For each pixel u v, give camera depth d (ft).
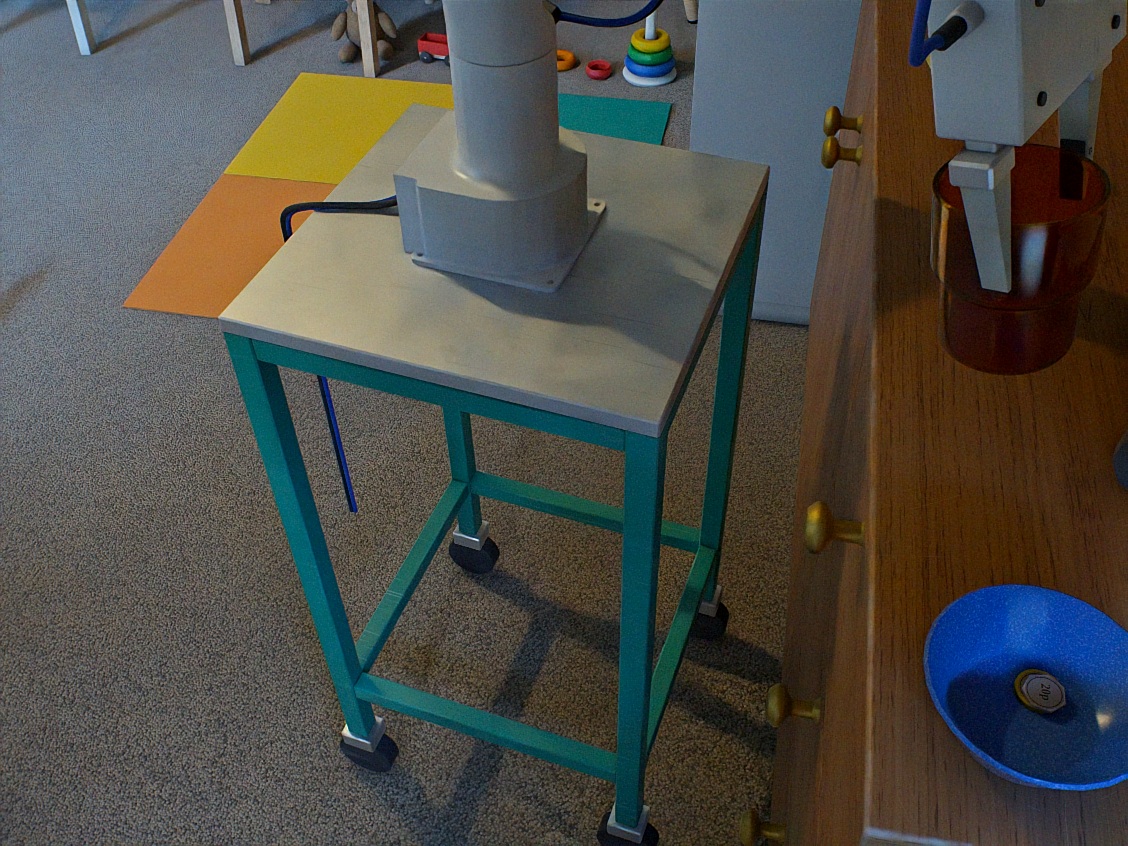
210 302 6.671
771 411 5.958
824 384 4.046
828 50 5.232
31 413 6.035
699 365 6.227
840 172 4.705
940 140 2.965
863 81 4.008
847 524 2.226
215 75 8.742
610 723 4.653
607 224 3.083
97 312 6.648
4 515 5.515
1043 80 1.442
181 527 5.445
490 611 5.067
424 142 2.941
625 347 2.715
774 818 3.664
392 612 4.272
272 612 5.078
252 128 8.145
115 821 4.367
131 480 5.672
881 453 2.153
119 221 7.326
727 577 5.182
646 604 3.030
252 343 2.861
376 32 8.768
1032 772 1.658
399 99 8.376
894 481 2.101
